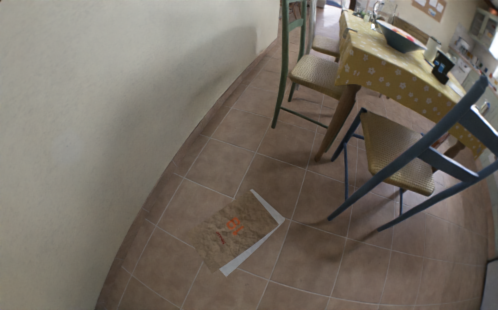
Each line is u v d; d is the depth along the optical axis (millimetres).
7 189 151
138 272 717
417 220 849
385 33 477
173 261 770
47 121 272
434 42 459
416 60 490
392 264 727
